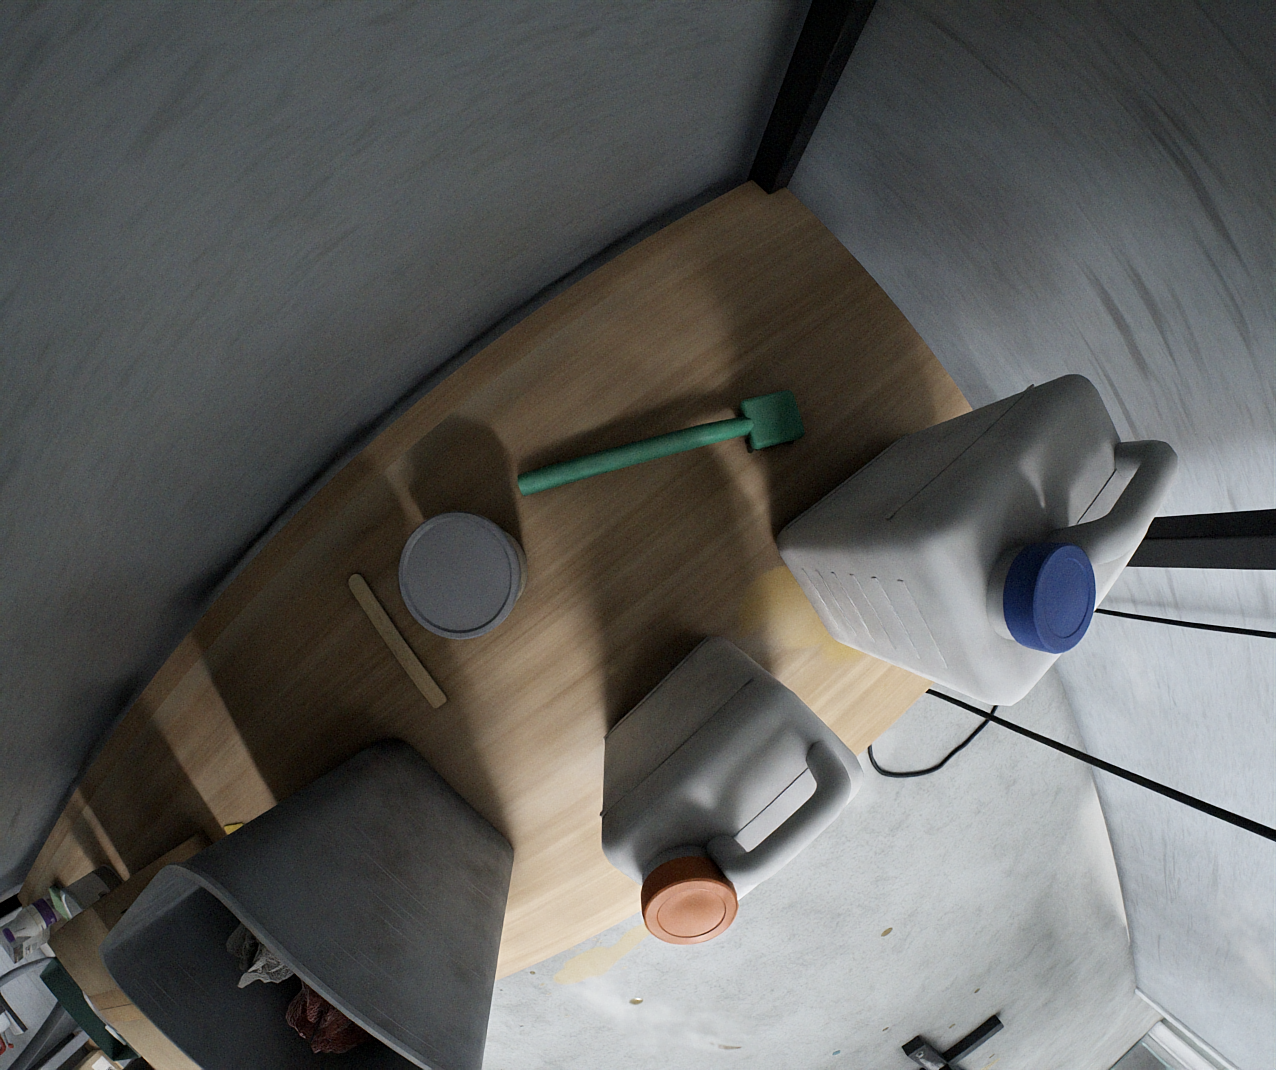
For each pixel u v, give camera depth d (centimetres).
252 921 14.2
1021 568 16.2
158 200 12.4
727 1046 59.8
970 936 60.7
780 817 22.6
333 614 41.3
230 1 7.4
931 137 31.2
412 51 14.9
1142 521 13.9
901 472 29.1
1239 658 24.8
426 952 21.4
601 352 42.3
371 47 13.4
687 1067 59.5
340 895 20.3
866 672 41.4
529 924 40.2
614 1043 59.9
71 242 10.1
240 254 18.6
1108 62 12.2
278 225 19.0
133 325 16.2
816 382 42.3
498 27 16.2
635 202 40.4
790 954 60.9
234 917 26.9
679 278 42.6
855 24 20.9
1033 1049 58.2
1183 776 37.2
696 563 41.7
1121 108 14.1
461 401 42.1
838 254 42.9
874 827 61.9
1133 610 40.7
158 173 11.4
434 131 20.5
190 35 7.5
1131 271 22.5
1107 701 52.0
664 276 42.6
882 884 61.4
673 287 42.6
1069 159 21.1
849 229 50.3
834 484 42.0
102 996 19.4
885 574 23.9
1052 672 62.8
